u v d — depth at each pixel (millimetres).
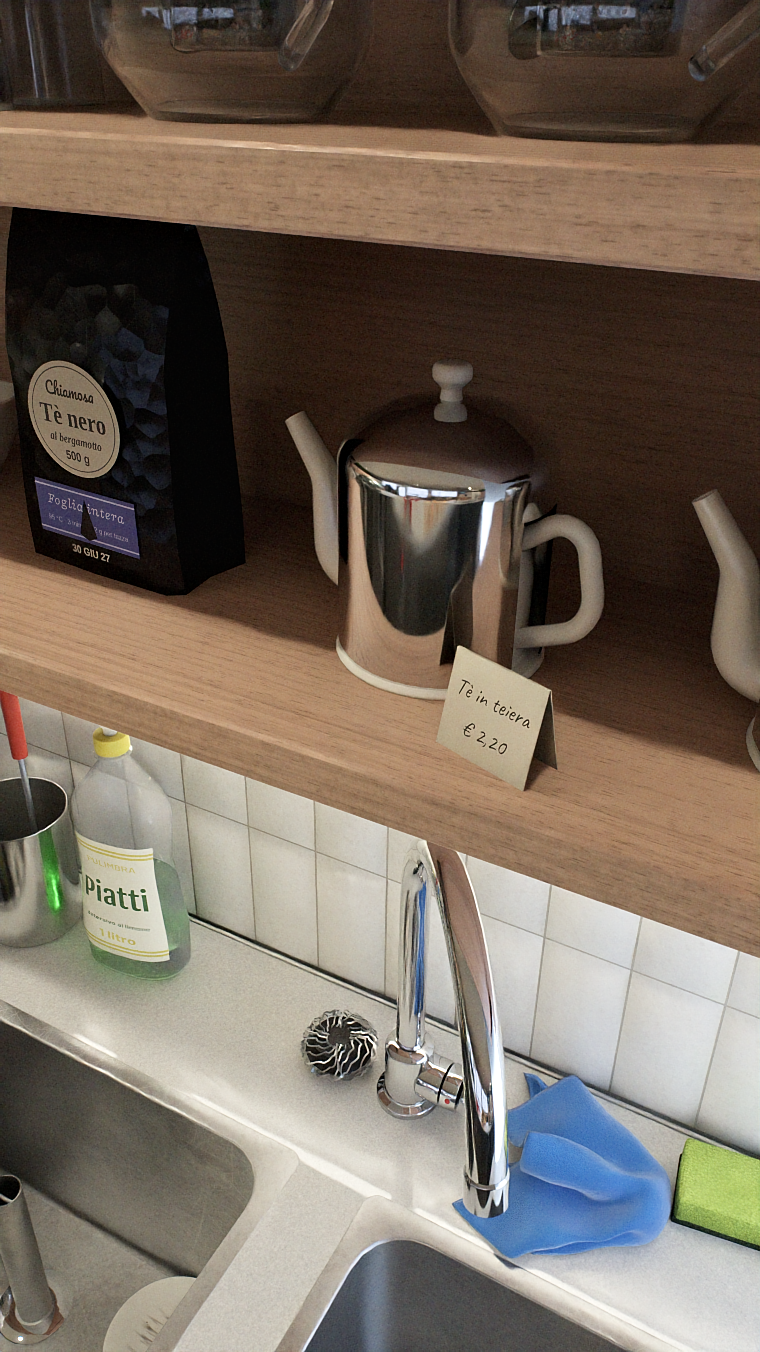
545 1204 809
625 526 661
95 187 415
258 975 1031
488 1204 591
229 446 644
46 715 1061
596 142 404
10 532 723
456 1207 821
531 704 466
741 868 432
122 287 575
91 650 582
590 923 835
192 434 618
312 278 689
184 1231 981
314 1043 929
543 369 642
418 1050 874
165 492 610
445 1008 969
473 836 473
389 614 526
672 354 601
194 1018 984
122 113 545
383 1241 802
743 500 619
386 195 360
